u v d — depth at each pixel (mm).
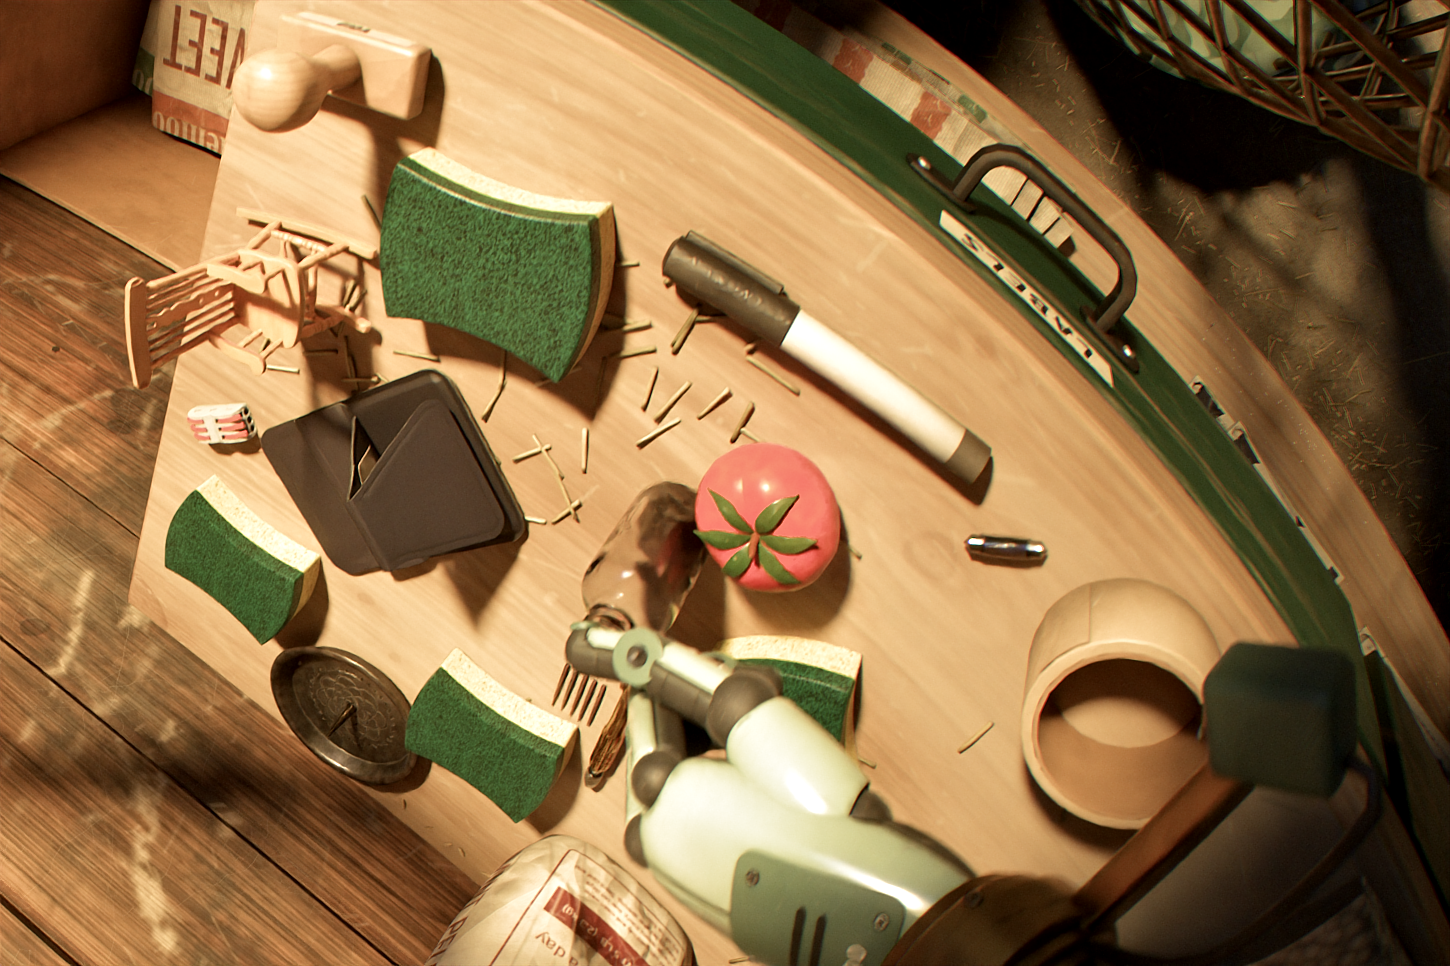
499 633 506
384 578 538
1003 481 264
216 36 829
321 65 301
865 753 385
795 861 182
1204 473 237
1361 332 413
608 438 382
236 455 549
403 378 429
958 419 264
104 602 738
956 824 366
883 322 263
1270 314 501
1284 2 245
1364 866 197
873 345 272
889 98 523
